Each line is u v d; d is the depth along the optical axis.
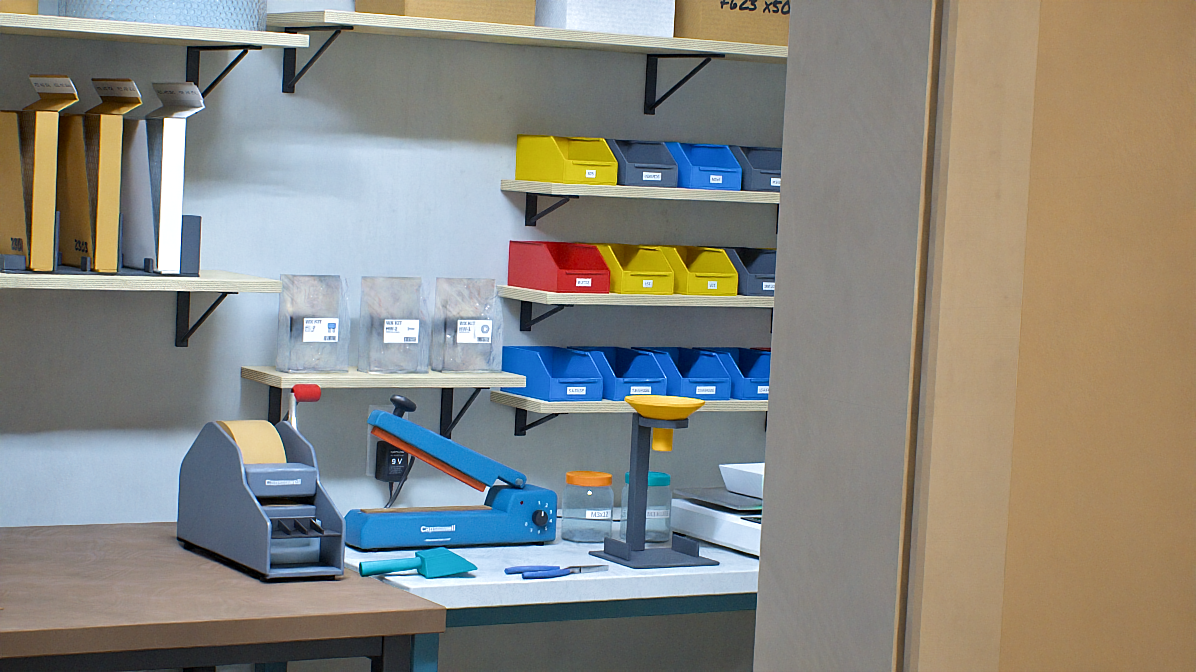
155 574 3.488
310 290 3.939
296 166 4.037
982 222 1.267
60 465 3.882
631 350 4.303
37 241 3.620
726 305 4.263
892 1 1.280
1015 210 1.277
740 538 3.900
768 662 1.369
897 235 1.275
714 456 4.488
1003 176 1.271
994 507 1.286
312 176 4.052
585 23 4.016
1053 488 1.320
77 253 3.722
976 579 1.285
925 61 1.256
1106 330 1.329
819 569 1.329
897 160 1.275
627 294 4.164
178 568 3.545
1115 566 1.346
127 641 3.137
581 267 4.219
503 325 4.251
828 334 1.324
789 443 1.353
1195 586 1.377
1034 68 1.275
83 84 3.848
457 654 4.260
